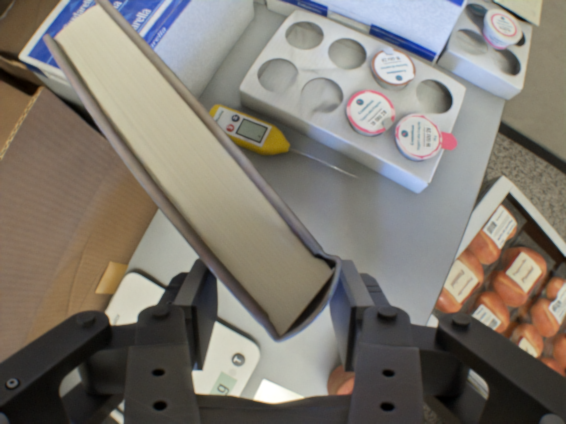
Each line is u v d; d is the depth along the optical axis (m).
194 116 0.124
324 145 0.564
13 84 0.571
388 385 0.060
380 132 0.493
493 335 0.081
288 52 0.545
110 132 0.116
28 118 0.239
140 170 0.115
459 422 0.078
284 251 0.119
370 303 0.102
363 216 0.539
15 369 0.063
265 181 0.119
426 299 0.510
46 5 0.529
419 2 0.446
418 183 0.510
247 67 0.598
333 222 0.538
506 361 0.071
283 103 0.527
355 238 0.532
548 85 0.984
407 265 0.522
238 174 0.122
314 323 0.509
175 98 0.125
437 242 0.527
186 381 0.061
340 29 0.553
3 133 0.364
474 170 0.549
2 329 0.295
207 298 0.117
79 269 0.411
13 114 0.382
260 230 0.119
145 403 0.054
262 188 0.119
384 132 0.513
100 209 0.405
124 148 0.116
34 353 0.070
